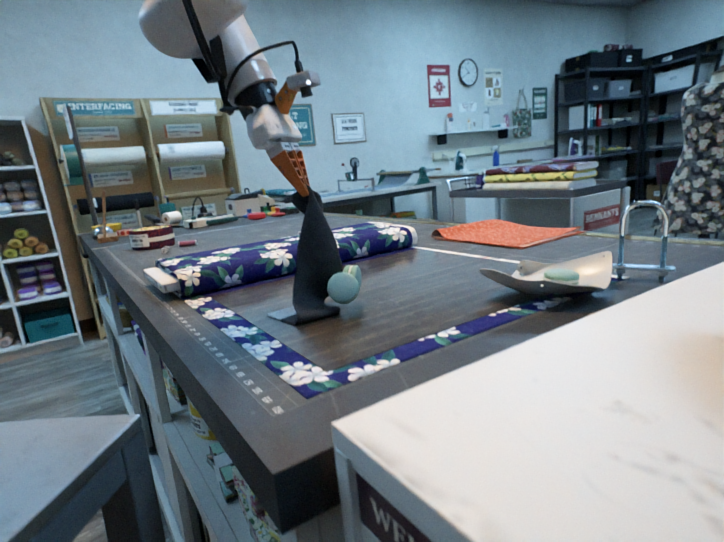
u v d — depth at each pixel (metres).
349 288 0.663
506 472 0.281
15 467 0.452
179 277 0.858
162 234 1.540
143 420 1.798
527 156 6.383
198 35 0.527
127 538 0.516
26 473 0.440
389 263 0.987
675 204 3.531
